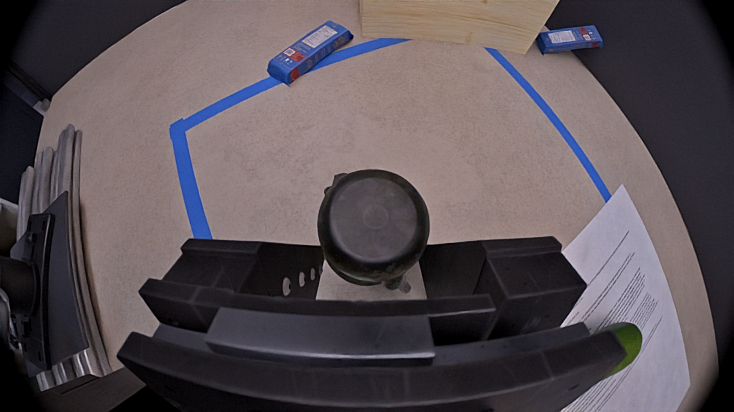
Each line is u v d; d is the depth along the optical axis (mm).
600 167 264
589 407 170
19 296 105
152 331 182
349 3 335
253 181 235
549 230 233
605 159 270
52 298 143
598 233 234
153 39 310
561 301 51
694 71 156
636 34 217
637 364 182
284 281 81
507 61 310
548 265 57
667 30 166
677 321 196
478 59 306
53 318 136
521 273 55
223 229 219
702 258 218
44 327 126
